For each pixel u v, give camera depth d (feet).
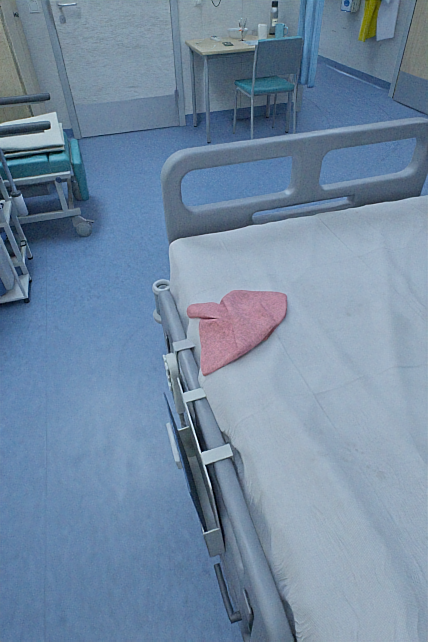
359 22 17.008
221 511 2.603
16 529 4.379
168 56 12.509
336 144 3.763
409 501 1.945
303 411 2.287
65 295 7.307
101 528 4.363
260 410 2.350
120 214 9.459
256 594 1.909
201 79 13.216
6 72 8.454
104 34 11.704
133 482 4.727
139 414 5.410
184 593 3.906
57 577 4.034
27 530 4.368
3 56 8.272
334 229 3.796
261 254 3.520
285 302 2.973
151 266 7.895
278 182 10.482
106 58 12.089
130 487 4.685
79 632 3.705
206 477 2.389
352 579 1.705
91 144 12.868
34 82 10.734
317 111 14.710
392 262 3.352
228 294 3.053
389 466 2.076
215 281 3.258
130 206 9.736
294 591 1.840
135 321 6.752
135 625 3.732
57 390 5.741
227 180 10.653
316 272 3.308
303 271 3.321
